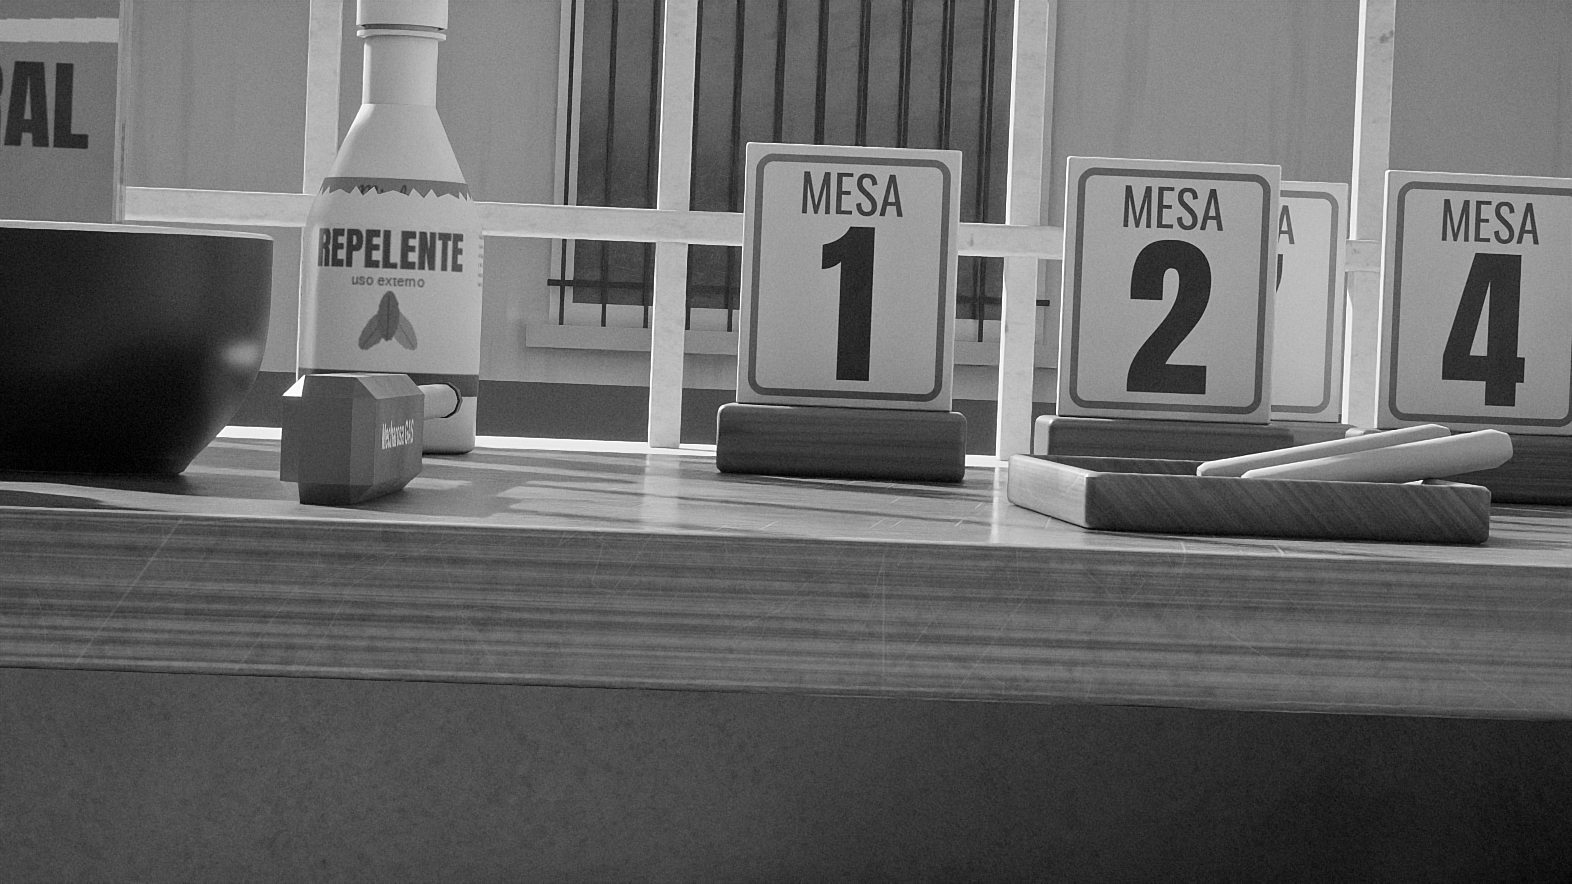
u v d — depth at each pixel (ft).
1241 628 2.839
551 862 4.452
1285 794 4.508
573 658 2.806
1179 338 4.213
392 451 3.140
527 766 4.447
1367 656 2.846
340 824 4.434
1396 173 4.221
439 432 4.352
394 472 3.160
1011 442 5.034
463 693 4.440
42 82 4.335
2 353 3.318
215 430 3.455
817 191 4.186
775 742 4.466
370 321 4.323
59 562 2.779
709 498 3.435
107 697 4.413
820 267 4.188
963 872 4.485
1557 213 4.241
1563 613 2.855
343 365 4.333
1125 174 4.206
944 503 3.540
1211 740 4.501
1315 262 4.565
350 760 4.433
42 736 4.409
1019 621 2.828
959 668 2.826
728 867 4.466
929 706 4.477
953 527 3.058
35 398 3.330
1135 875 4.499
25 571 2.778
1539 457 4.179
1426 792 4.520
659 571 2.809
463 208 4.377
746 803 4.466
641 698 4.454
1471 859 4.525
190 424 3.405
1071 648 2.831
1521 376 4.241
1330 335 4.568
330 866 4.435
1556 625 2.855
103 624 2.783
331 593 2.793
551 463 4.212
